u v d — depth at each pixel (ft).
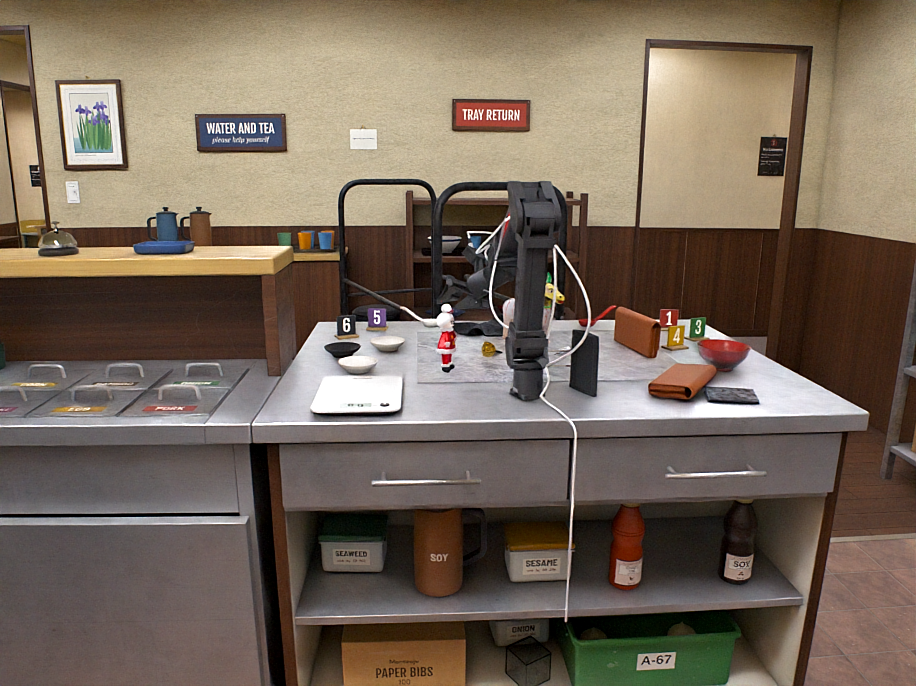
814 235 13.591
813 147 13.156
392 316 12.612
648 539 5.678
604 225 13.287
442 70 12.410
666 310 6.613
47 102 12.103
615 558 4.943
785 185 13.663
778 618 5.216
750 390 4.668
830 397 4.654
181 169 12.547
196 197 12.687
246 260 4.841
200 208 12.011
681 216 17.690
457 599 4.865
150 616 4.349
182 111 12.299
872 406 11.887
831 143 12.985
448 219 13.078
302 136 12.542
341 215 10.690
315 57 12.220
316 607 4.756
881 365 11.639
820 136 13.112
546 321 5.956
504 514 5.942
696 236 17.830
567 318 12.453
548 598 4.880
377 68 12.332
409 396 4.642
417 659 5.051
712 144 17.284
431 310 11.760
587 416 4.278
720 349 5.462
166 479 4.236
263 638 4.556
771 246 18.018
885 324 11.524
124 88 12.136
